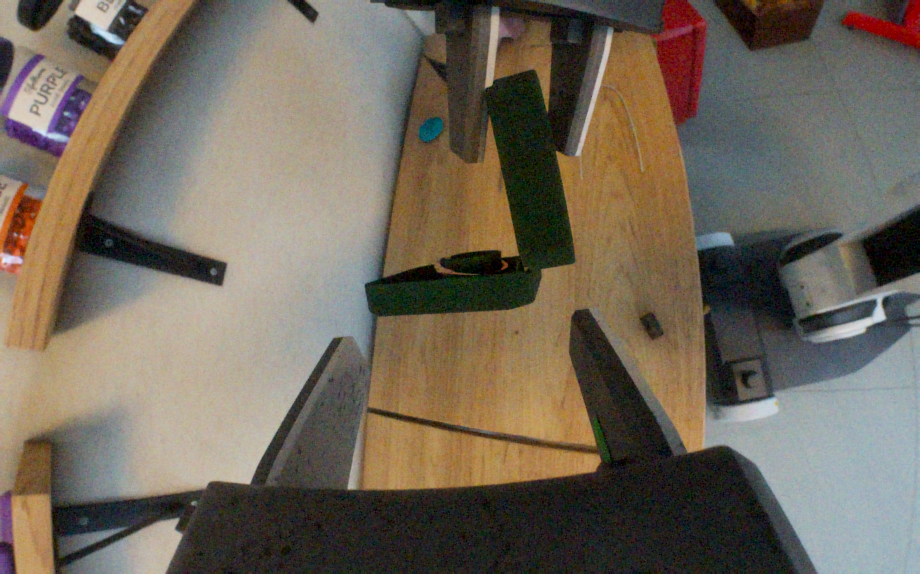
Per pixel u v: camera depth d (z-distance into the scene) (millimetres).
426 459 467
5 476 141
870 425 666
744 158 1036
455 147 135
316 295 487
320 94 489
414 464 475
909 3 620
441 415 473
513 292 121
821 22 912
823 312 403
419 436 482
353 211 561
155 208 286
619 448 66
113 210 247
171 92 287
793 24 890
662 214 386
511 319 455
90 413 218
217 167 348
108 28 159
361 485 537
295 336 450
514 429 416
